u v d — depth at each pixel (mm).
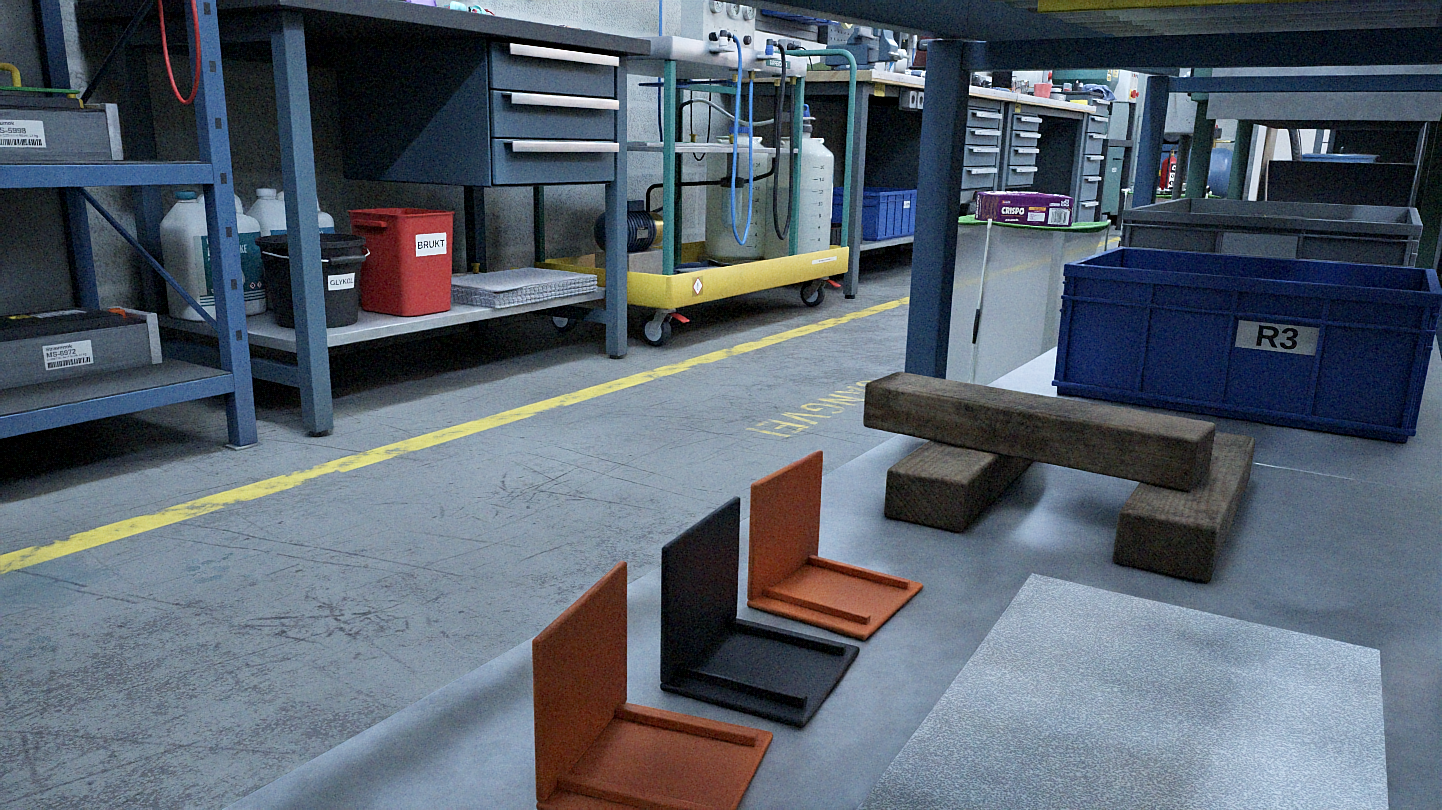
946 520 857
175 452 2036
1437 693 618
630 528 1694
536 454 2077
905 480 869
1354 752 499
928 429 957
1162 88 2113
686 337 3349
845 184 3930
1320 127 3116
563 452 2094
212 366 2312
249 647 1275
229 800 983
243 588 1438
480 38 2390
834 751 544
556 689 488
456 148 2502
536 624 1352
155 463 1966
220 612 1365
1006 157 5650
